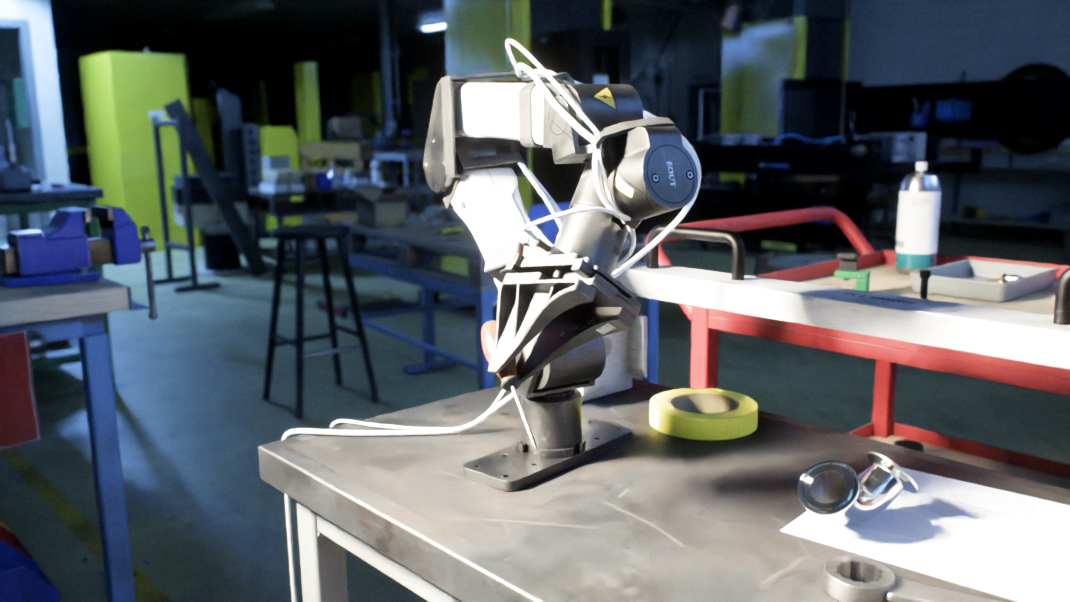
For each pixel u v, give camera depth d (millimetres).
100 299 1552
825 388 4013
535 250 844
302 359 3699
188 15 12030
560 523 802
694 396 1098
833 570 678
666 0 11168
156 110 8769
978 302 1334
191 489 2991
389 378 4281
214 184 6916
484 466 910
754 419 1029
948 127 6326
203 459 3262
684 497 854
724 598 672
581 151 799
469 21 5376
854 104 6828
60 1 10572
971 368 1055
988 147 8864
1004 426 3482
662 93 12553
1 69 9720
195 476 3103
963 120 6407
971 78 9103
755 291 937
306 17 12440
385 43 10202
